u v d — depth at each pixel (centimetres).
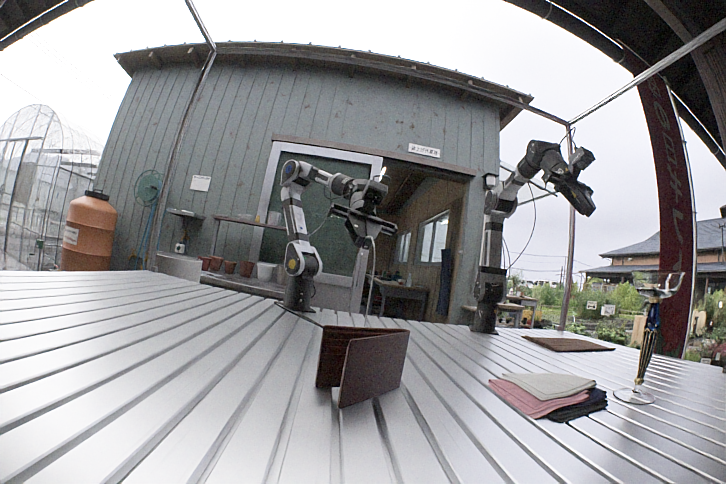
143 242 242.0
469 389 33.4
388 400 28.8
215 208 249.0
